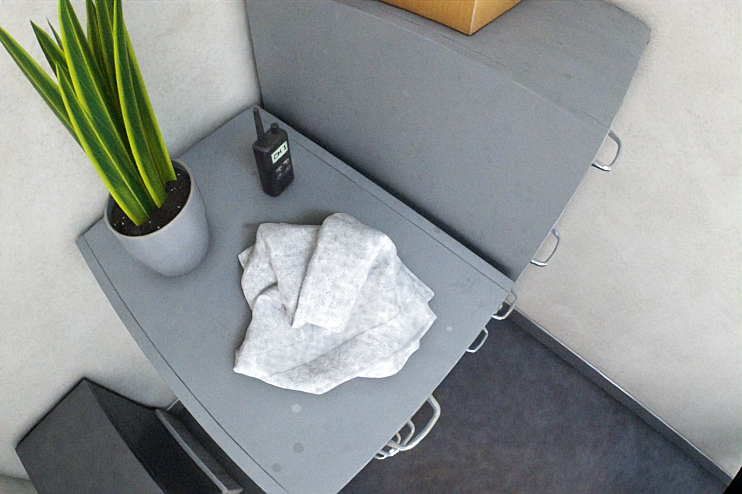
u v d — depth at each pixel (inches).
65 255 26.07
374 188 27.99
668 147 28.05
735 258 26.65
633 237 36.91
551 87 16.23
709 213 27.46
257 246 23.40
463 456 51.70
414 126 22.96
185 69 26.47
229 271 24.44
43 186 21.67
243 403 19.94
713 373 34.86
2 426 25.49
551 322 56.88
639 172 32.15
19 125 17.91
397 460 51.83
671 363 40.89
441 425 54.69
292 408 19.88
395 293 22.72
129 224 20.61
